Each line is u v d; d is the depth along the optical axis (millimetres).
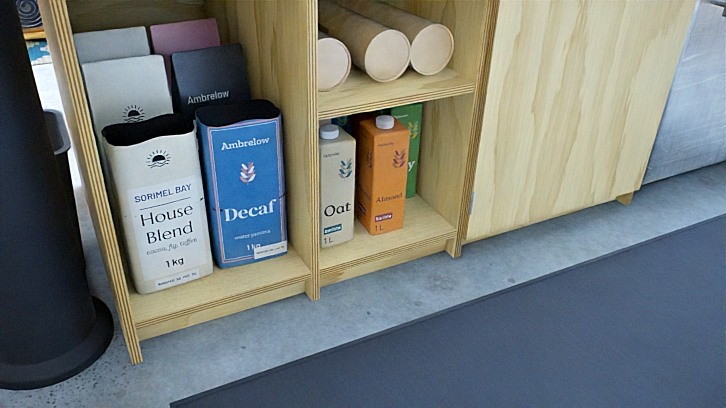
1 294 927
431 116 1272
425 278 1261
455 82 1118
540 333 1130
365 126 1173
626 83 1269
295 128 1058
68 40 764
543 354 1087
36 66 2166
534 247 1360
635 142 1378
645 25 1212
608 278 1267
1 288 921
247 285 1119
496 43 1067
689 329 1149
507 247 1357
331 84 1066
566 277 1266
